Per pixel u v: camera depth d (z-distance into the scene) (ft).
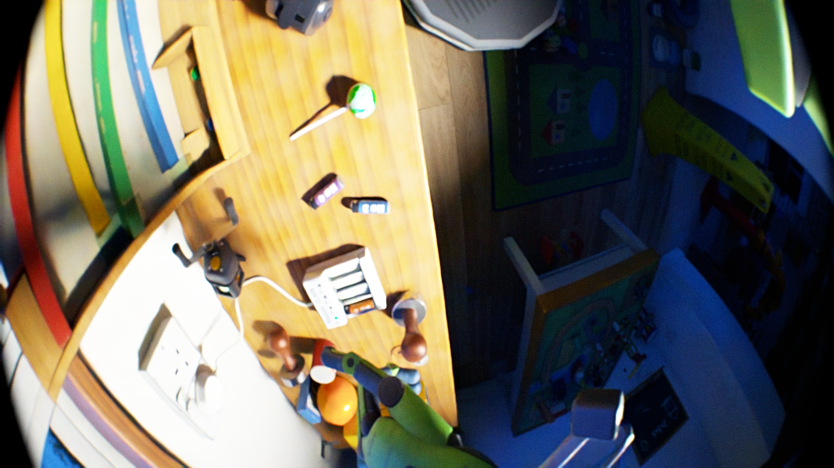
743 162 1.663
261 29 0.713
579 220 4.555
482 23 2.138
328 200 1.086
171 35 0.568
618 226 4.068
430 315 1.486
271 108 0.866
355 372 0.650
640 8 2.578
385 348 1.572
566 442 0.345
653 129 3.526
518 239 4.539
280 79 0.822
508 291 5.117
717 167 2.254
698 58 2.487
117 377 0.477
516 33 2.201
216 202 0.990
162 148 0.578
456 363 6.010
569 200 4.305
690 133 2.692
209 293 1.234
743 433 1.618
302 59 0.805
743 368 2.315
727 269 7.618
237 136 0.850
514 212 4.263
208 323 1.173
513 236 4.493
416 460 0.477
